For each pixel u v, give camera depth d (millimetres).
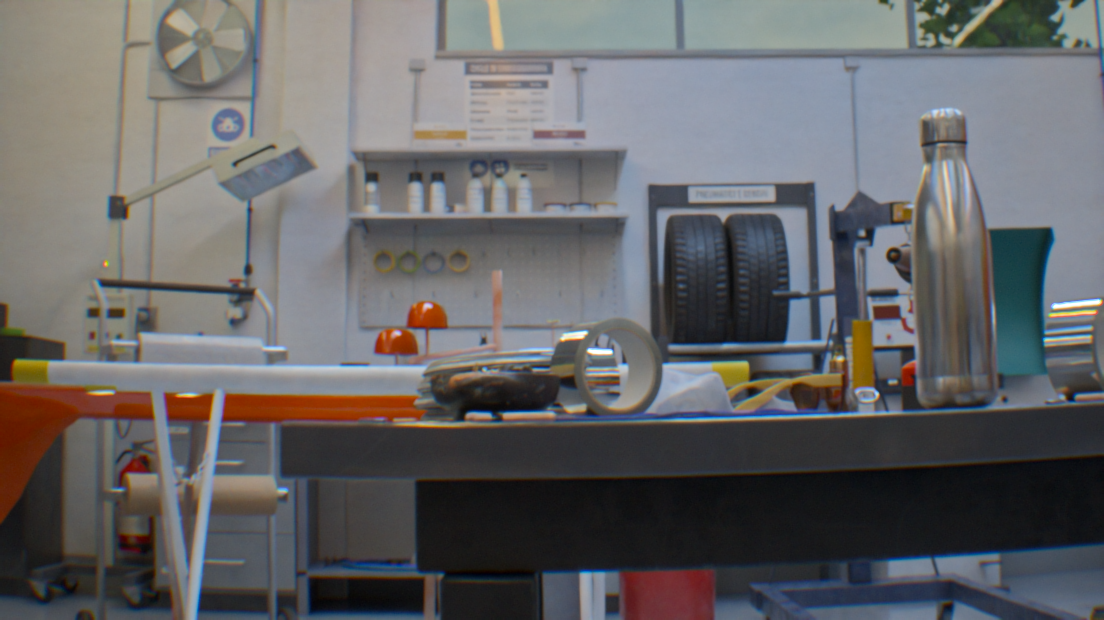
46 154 6789
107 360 6235
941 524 1222
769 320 6256
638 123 7030
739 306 6235
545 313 6762
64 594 5991
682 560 1201
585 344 1446
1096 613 4325
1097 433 1176
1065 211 7064
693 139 7029
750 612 5763
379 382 2911
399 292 6738
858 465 1158
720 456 1153
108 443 6145
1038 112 7179
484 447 1142
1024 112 7174
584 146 6731
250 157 6115
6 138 6793
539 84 7040
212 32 6919
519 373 1376
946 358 1233
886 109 7130
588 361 1791
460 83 7018
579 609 4599
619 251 6856
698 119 7054
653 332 6745
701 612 4584
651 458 1149
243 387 2899
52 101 6855
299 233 6729
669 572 4574
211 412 3321
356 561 6093
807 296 5449
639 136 7014
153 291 6670
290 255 6701
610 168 6967
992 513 1227
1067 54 7262
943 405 1231
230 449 5848
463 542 1193
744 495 1218
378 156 6800
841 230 5191
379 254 6743
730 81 7111
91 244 6701
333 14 6997
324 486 6452
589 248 6850
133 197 6423
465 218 6648
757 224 6408
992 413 1175
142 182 6792
